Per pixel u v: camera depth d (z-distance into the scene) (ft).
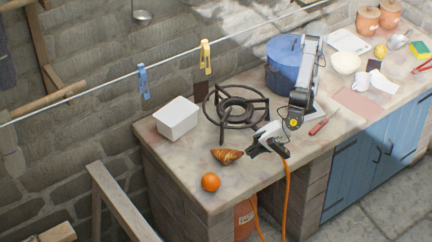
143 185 8.960
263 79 8.656
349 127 7.841
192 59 7.965
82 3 6.327
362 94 8.364
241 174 7.236
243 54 8.559
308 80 6.666
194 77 8.204
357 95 8.337
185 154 7.514
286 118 6.398
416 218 9.812
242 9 7.983
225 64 8.444
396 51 9.174
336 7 9.291
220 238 7.708
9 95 6.434
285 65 7.908
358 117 7.990
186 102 7.793
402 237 9.516
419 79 8.619
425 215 9.864
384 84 8.518
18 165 6.056
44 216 7.991
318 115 7.981
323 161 8.200
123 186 8.670
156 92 7.916
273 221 9.876
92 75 7.045
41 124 6.989
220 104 7.781
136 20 6.619
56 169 7.592
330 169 8.525
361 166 9.122
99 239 8.404
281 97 8.338
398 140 9.470
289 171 7.438
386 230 9.646
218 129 7.857
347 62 8.842
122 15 6.782
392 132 9.111
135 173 8.672
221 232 7.591
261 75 8.729
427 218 9.812
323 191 8.811
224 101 7.826
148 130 7.865
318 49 6.979
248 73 8.771
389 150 9.474
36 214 7.865
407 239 9.478
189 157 7.473
